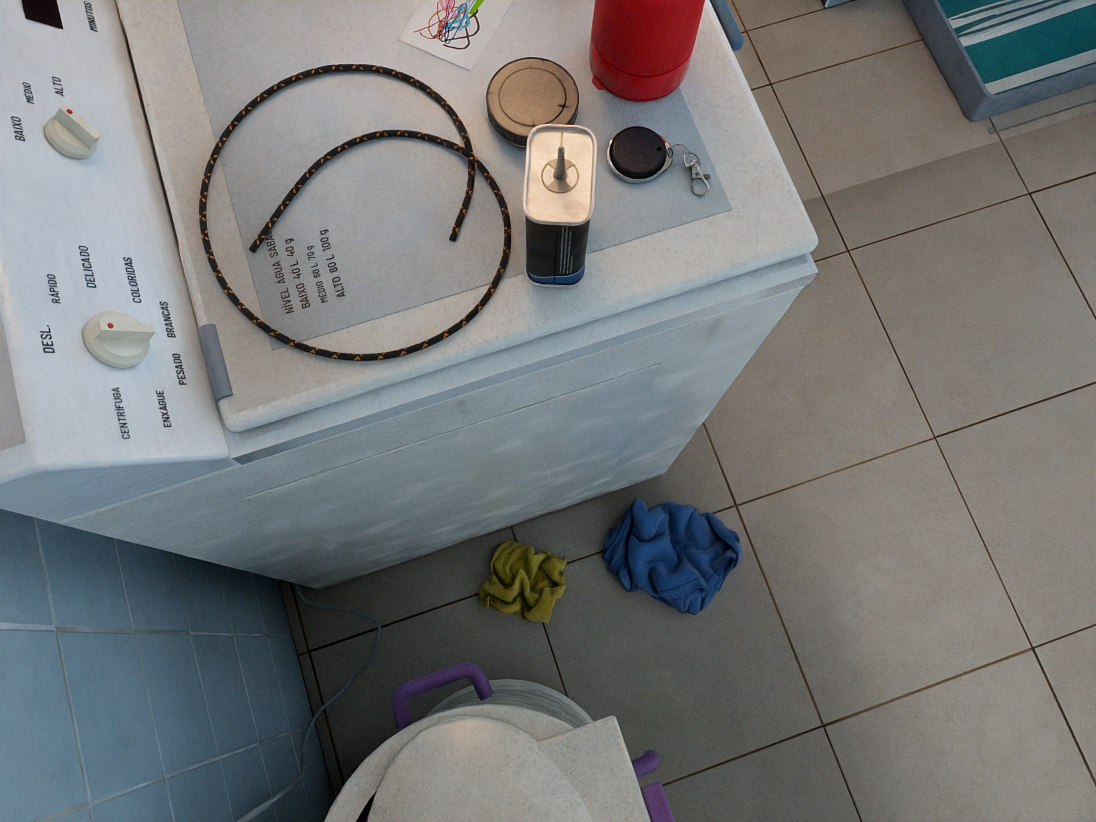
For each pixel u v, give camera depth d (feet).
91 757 2.458
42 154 2.111
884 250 5.559
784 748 4.775
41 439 1.835
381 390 2.204
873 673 4.885
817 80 5.879
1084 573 5.044
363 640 4.896
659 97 2.336
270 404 2.115
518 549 4.966
